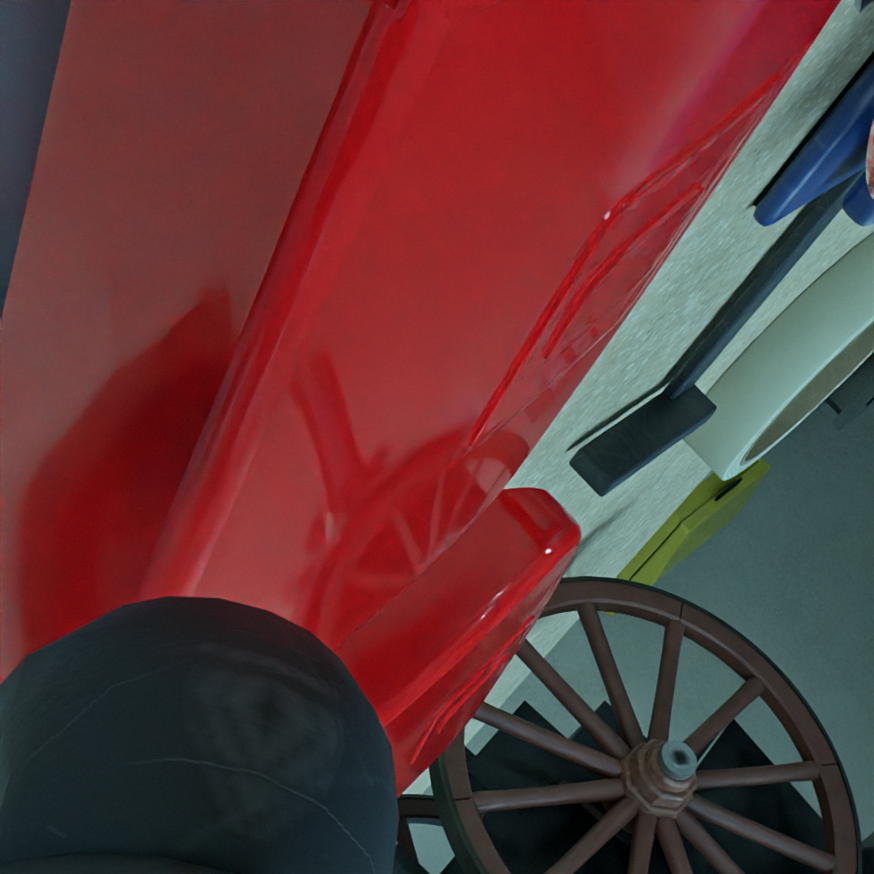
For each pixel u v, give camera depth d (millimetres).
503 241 105
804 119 369
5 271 147
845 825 589
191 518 109
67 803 74
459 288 106
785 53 125
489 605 237
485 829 536
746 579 3940
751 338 549
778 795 611
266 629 81
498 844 558
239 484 107
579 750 566
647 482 630
